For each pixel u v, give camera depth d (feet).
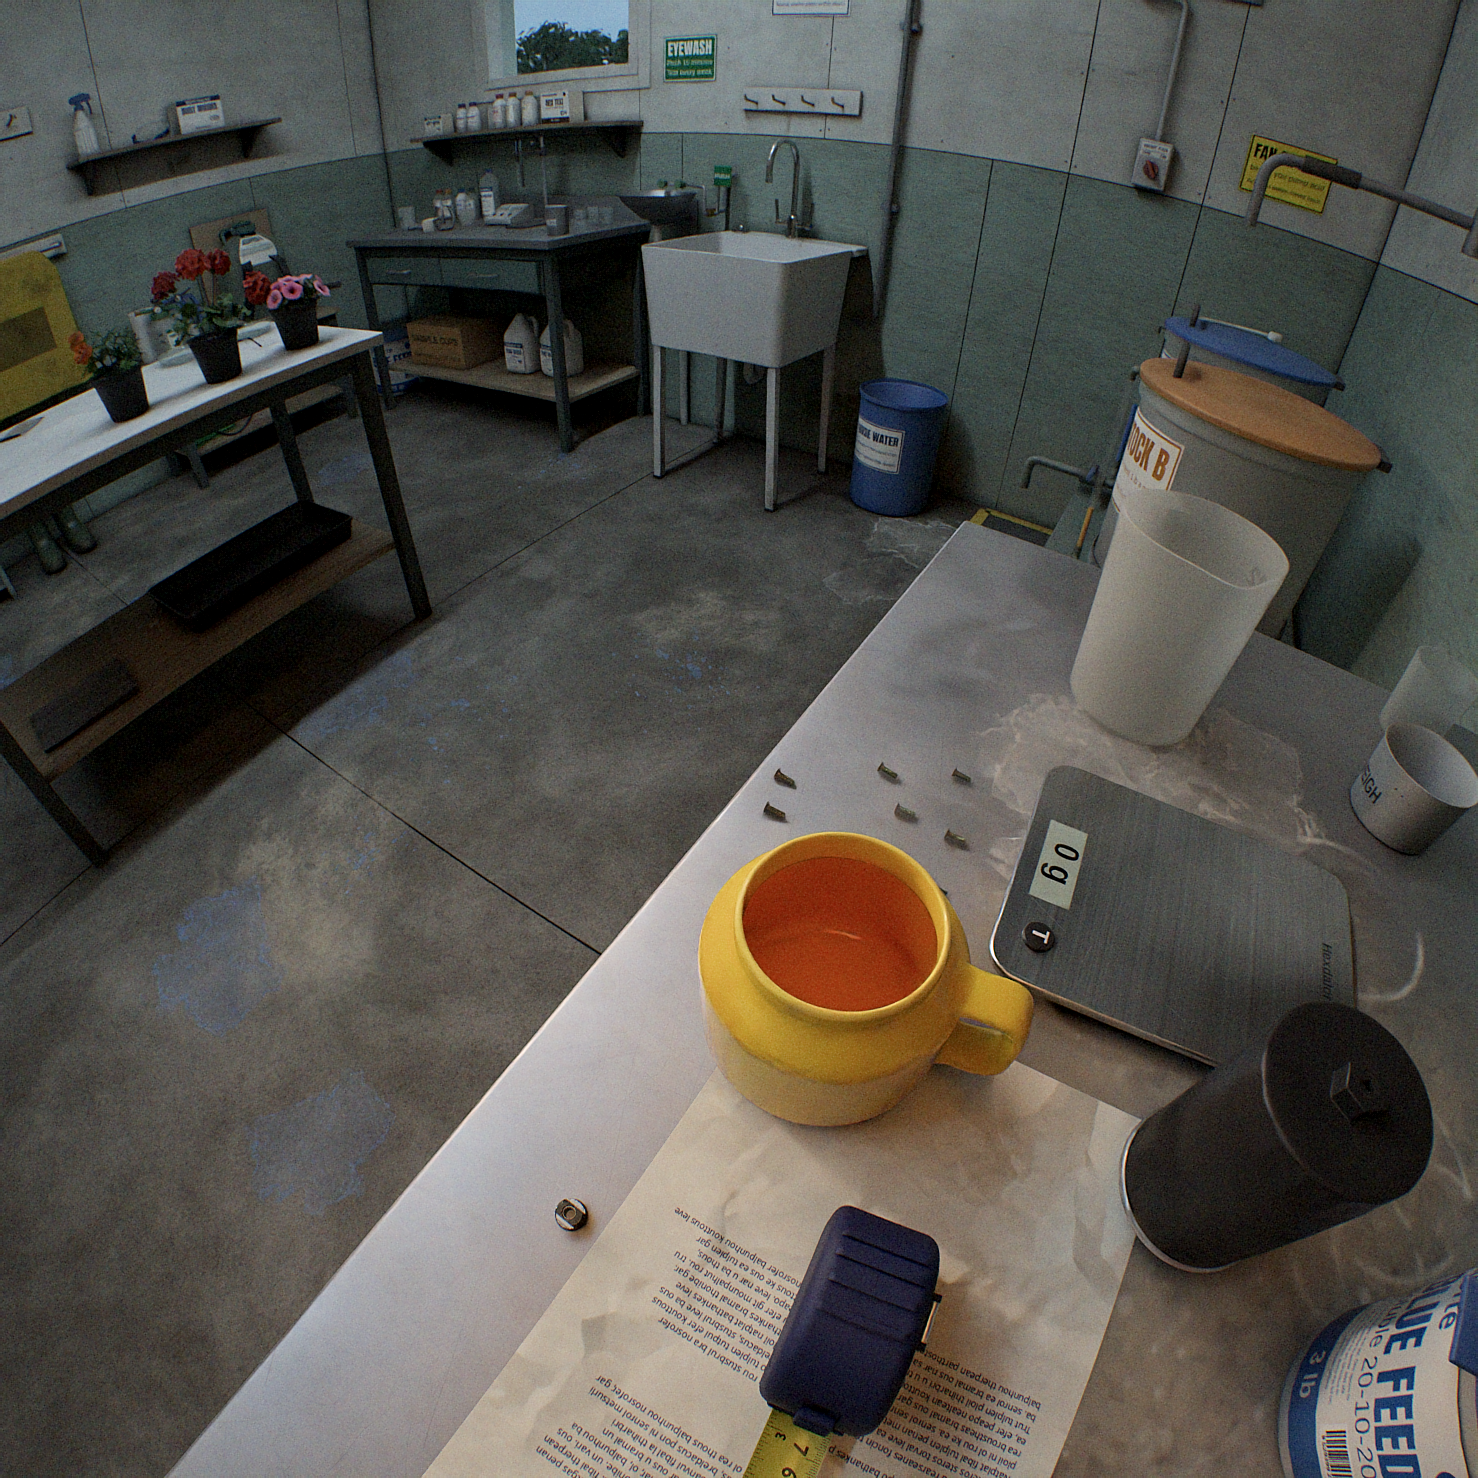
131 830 4.668
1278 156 2.893
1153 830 1.394
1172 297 6.274
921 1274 0.713
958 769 1.571
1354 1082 0.628
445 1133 3.499
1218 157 5.207
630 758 5.520
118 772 5.062
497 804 5.130
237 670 6.038
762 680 6.235
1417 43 3.633
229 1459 0.608
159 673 4.698
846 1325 0.667
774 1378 0.655
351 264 10.257
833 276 7.198
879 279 7.617
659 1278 0.861
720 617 6.848
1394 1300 0.671
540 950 4.342
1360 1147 0.602
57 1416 2.056
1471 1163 0.929
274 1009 3.864
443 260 8.331
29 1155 2.930
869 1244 0.738
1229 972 1.165
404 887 4.577
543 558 7.483
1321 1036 0.697
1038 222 6.485
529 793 5.221
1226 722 1.741
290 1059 3.663
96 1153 3.047
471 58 7.940
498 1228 0.891
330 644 6.348
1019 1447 0.710
